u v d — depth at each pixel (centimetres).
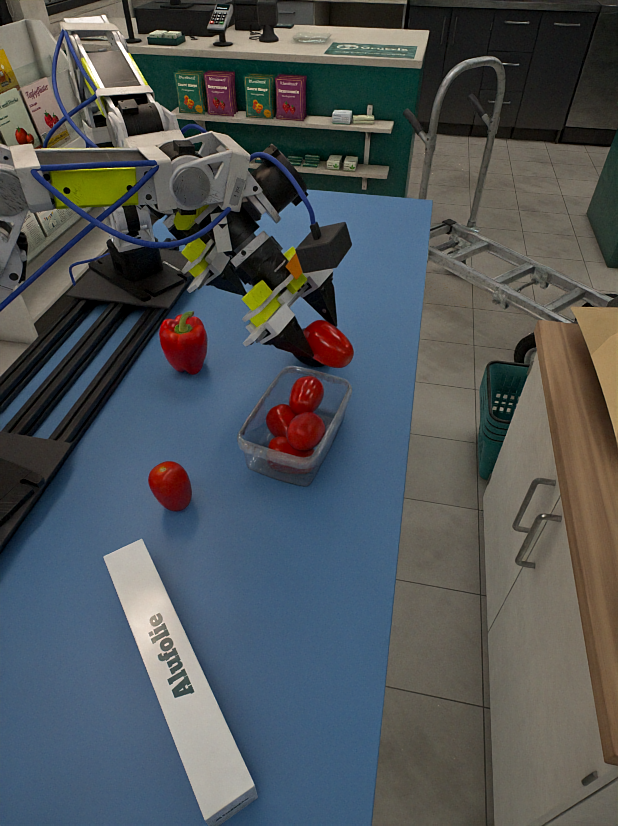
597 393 106.0
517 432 136.9
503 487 143.5
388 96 255.3
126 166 55.2
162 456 85.4
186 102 263.7
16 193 52.6
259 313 67.2
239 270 68.1
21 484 75.4
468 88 416.4
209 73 257.0
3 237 55.4
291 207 152.7
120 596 63.1
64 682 61.0
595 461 93.4
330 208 152.3
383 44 268.3
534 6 374.0
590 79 397.3
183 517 77.1
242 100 269.2
